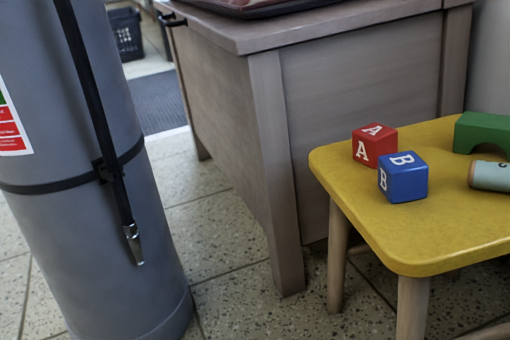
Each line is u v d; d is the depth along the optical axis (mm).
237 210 1016
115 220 568
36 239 567
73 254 566
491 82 675
